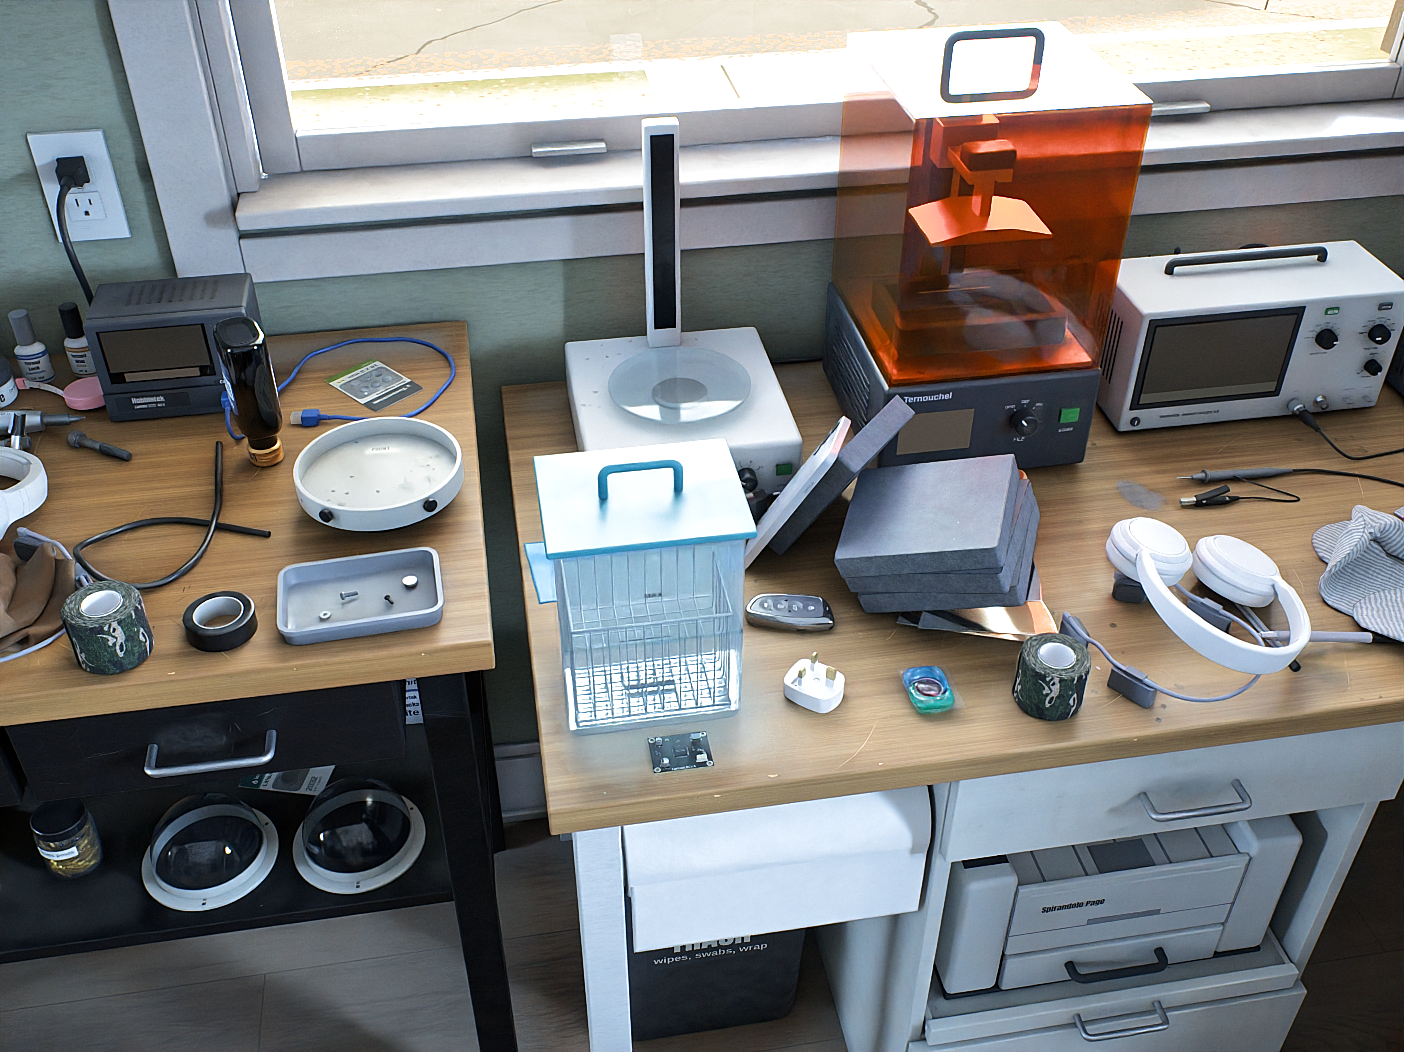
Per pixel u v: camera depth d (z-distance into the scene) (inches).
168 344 52.56
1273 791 50.06
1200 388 58.92
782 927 51.46
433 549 46.90
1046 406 55.58
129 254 57.20
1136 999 57.33
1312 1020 70.57
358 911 56.01
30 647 43.71
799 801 45.00
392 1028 70.16
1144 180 62.60
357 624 43.94
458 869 53.07
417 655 44.10
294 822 59.09
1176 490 56.88
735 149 60.16
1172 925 56.85
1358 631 50.00
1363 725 47.71
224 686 43.51
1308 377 59.69
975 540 47.09
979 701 47.14
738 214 60.16
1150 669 48.41
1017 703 47.07
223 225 56.50
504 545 69.68
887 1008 59.92
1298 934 58.30
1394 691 47.55
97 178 54.90
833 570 52.74
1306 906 57.45
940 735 45.88
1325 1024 70.39
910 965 55.28
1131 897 55.11
